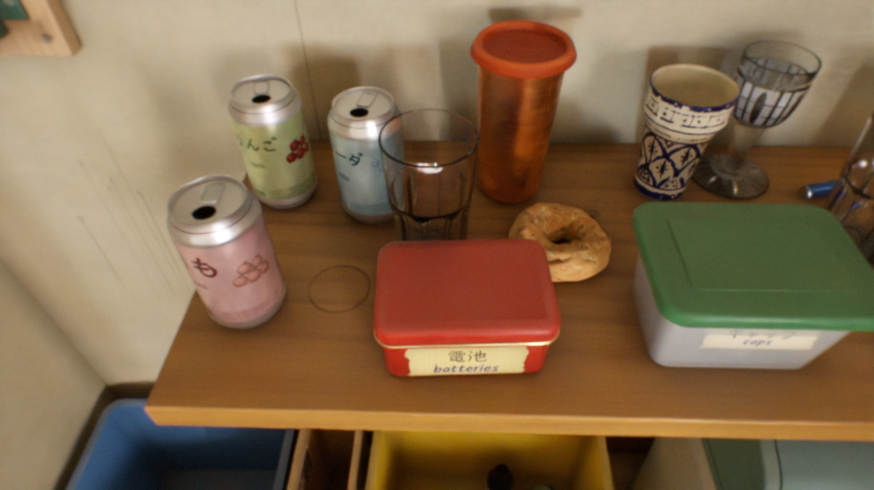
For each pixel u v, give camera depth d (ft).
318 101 2.034
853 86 1.939
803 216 1.403
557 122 2.073
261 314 1.474
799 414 1.342
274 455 3.787
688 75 1.765
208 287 1.363
